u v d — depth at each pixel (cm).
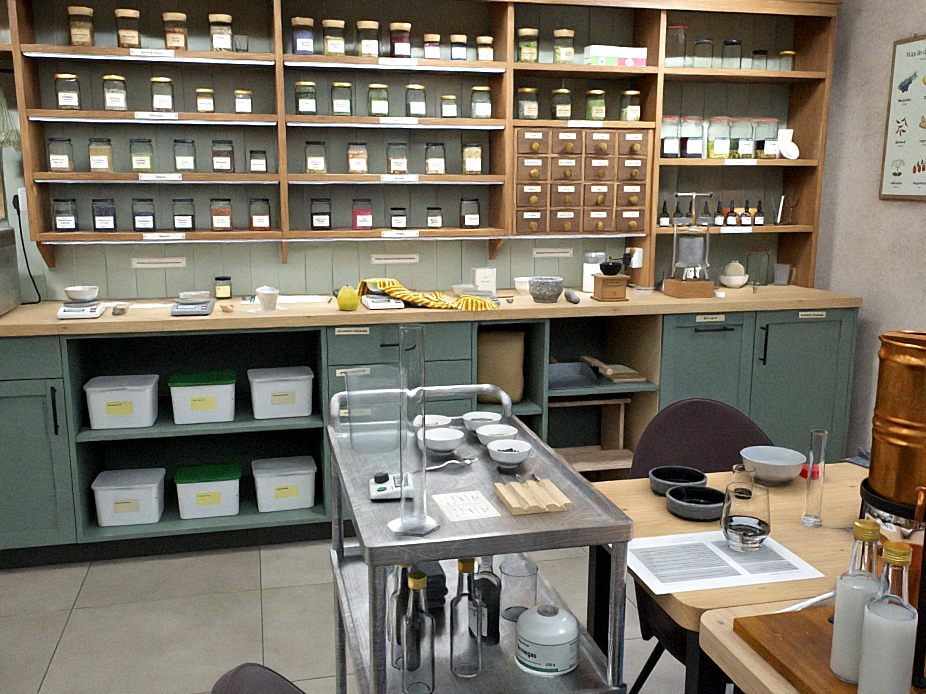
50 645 268.0
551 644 148.2
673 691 244.4
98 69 343.0
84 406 330.7
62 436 309.4
